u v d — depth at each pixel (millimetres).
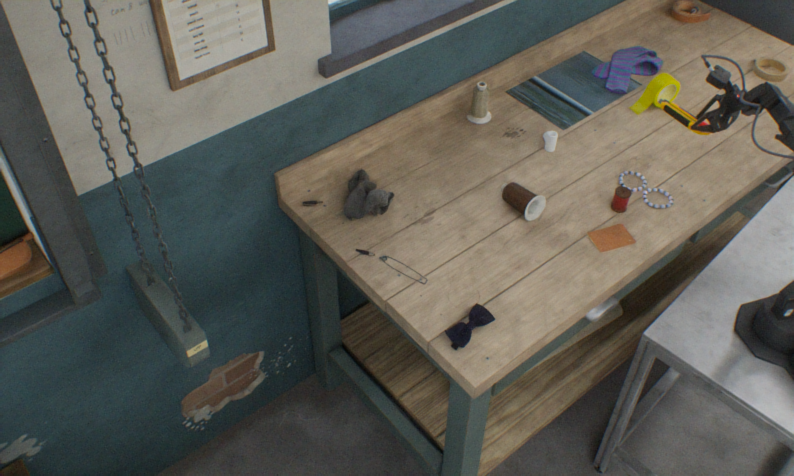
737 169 2100
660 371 2663
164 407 2203
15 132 1371
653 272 2057
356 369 2387
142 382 2079
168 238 1844
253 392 2458
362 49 1867
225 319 2157
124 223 1731
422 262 1845
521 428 2232
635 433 2495
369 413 2529
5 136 1363
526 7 2249
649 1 2642
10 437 1875
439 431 2221
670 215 1971
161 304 1730
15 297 1651
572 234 1918
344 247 1874
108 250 1745
